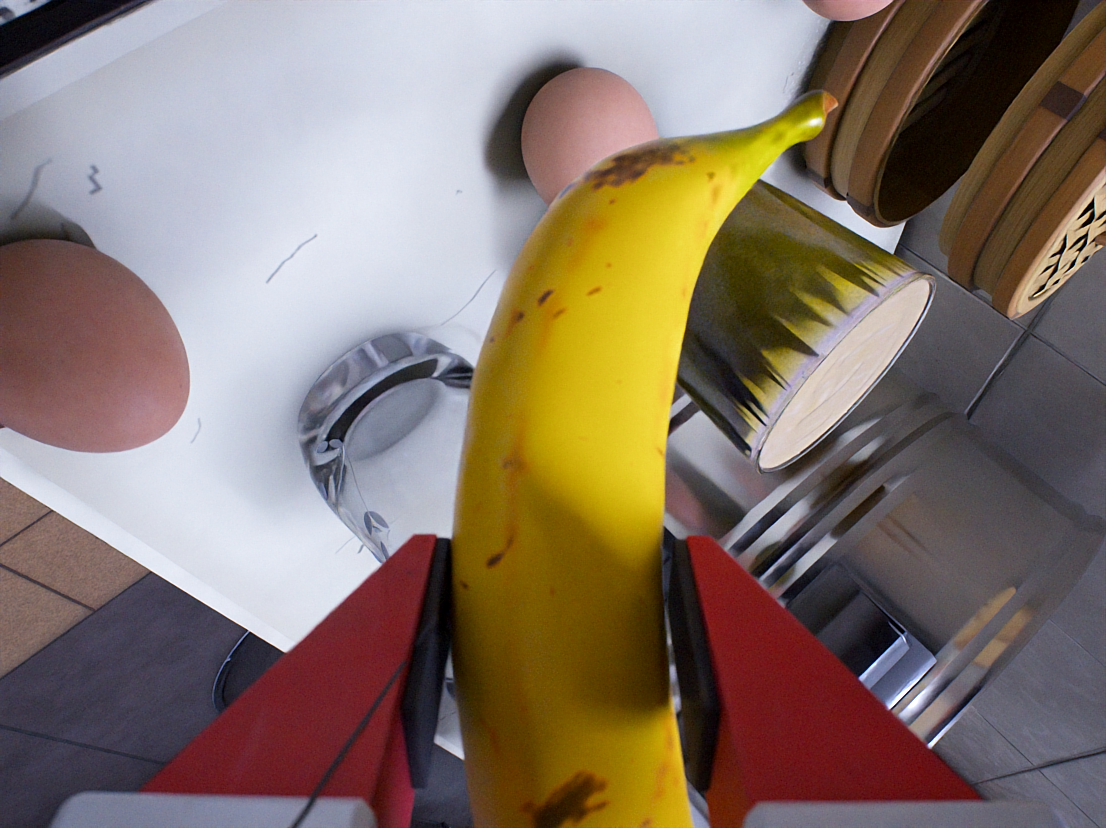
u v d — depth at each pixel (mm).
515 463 113
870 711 89
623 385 119
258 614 352
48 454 221
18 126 162
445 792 4350
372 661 96
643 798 104
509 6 224
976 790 1137
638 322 123
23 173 169
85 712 1640
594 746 103
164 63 173
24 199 172
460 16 215
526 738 103
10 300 154
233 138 196
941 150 436
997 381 620
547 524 110
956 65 416
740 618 104
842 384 267
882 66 328
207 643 1774
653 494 119
